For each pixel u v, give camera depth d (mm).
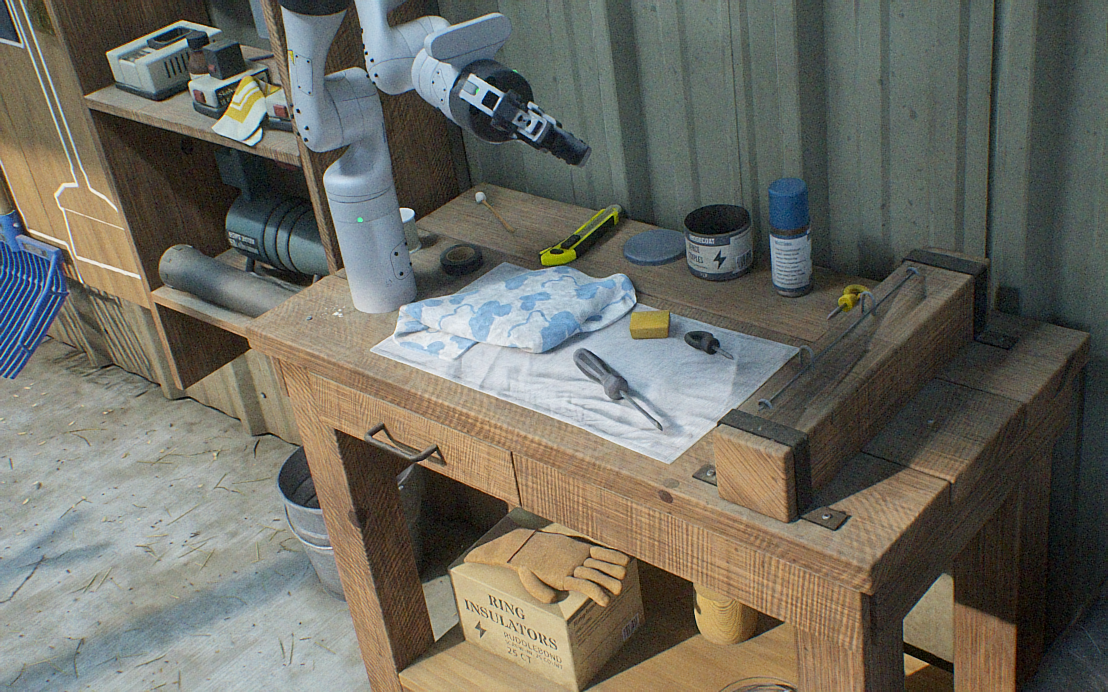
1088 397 1837
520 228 2181
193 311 2598
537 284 1949
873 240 1930
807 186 1843
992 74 1706
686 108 2029
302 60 1799
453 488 2941
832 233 1974
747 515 1541
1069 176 1709
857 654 1558
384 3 1570
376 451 2143
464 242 2167
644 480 1618
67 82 3030
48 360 3787
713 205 2002
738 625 2248
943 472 1560
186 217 2689
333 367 1936
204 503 3159
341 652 2702
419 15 2227
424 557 2902
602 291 1928
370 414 1938
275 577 2913
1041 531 1892
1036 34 1618
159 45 2426
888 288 1719
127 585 2957
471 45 1447
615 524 1696
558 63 2148
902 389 1647
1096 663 1531
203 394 3461
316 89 1820
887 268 1941
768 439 1497
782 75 1860
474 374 1847
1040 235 1754
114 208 3173
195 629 2814
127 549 3059
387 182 1941
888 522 1503
